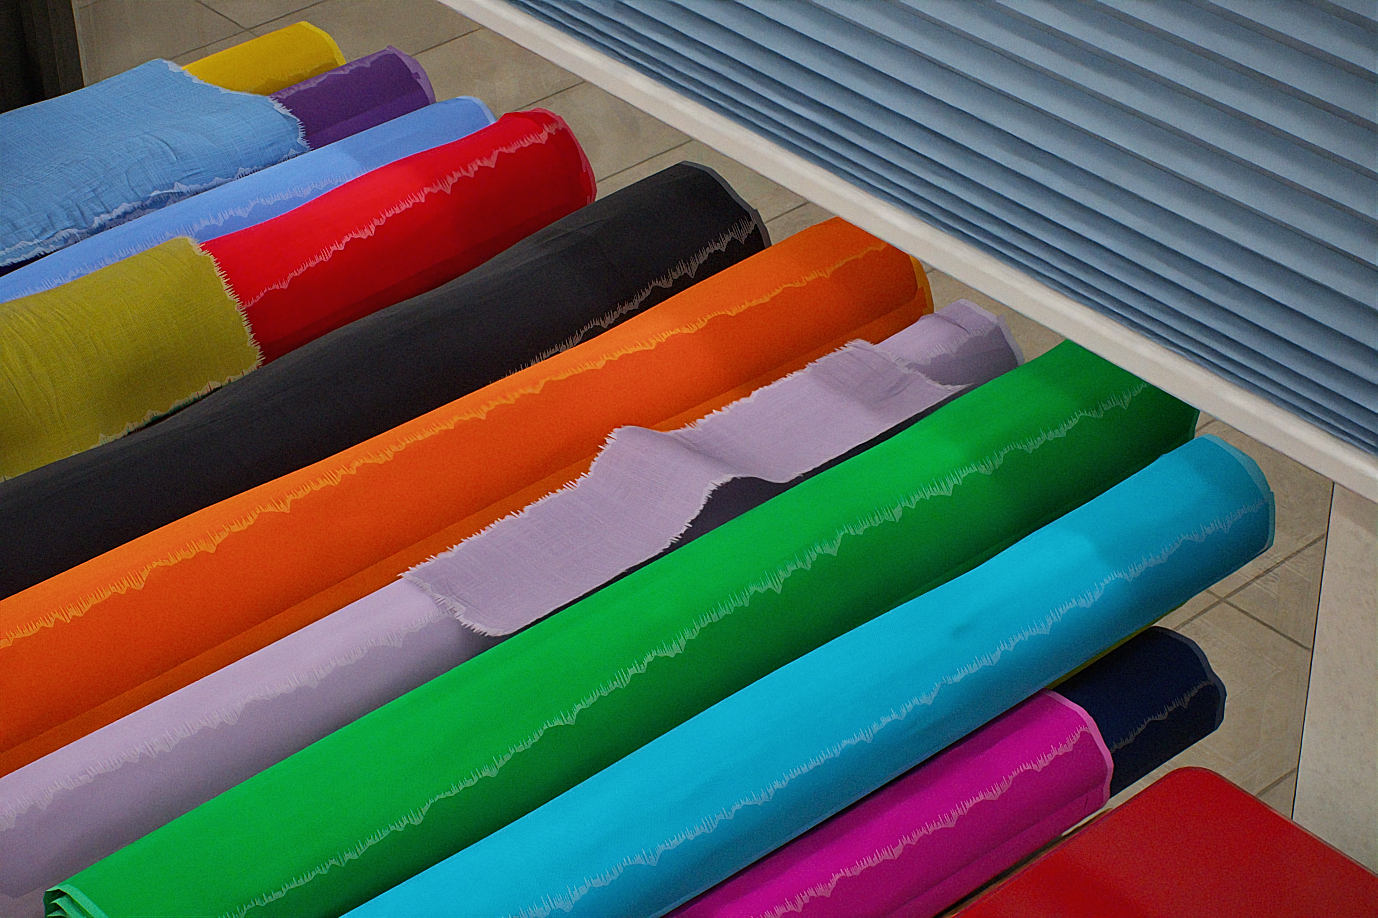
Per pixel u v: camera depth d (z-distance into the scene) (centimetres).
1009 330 146.6
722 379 148.8
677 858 117.3
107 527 138.8
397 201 162.8
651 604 125.5
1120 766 138.4
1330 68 106.9
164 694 131.1
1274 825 120.1
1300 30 106.5
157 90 177.2
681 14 134.5
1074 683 140.3
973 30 119.5
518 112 169.9
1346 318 110.4
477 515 140.6
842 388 141.2
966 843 126.0
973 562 134.7
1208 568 134.1
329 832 115.4
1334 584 121.2
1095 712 138.7
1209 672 142.4
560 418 143.8
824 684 123.4
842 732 122.6
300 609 135.0
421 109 175.2
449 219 163.9
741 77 132.2
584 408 144.5
